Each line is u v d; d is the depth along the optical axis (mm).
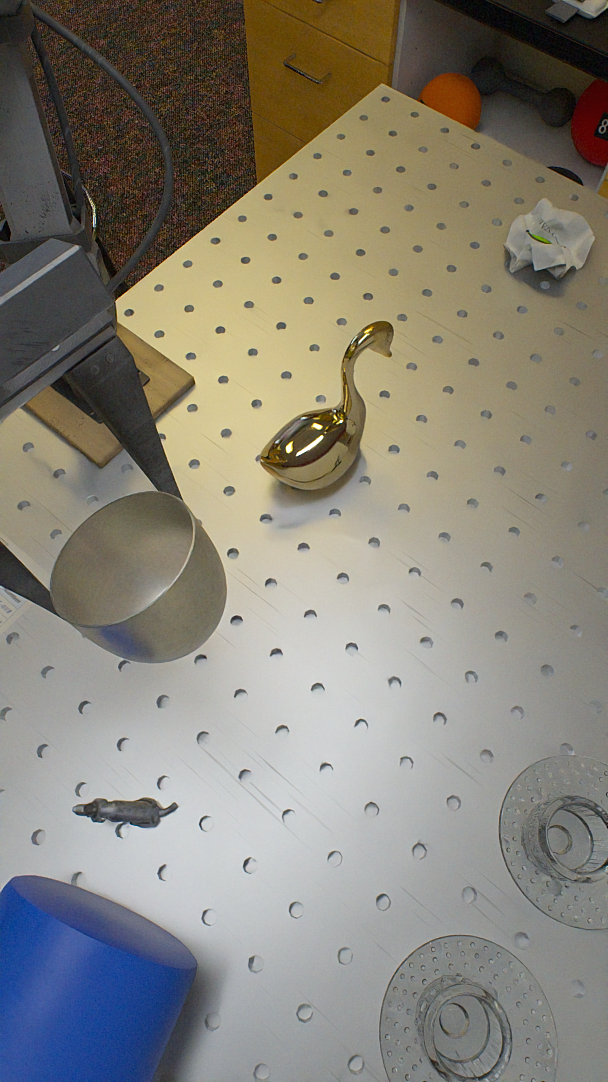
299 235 892
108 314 343
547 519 724
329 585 697
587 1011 548
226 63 2291
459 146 957
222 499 737
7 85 528
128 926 508
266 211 910
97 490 743
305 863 594
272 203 916
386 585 696
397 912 578
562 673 658
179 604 337
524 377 798
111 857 597
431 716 643
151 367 794
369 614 684
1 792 631
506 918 575
